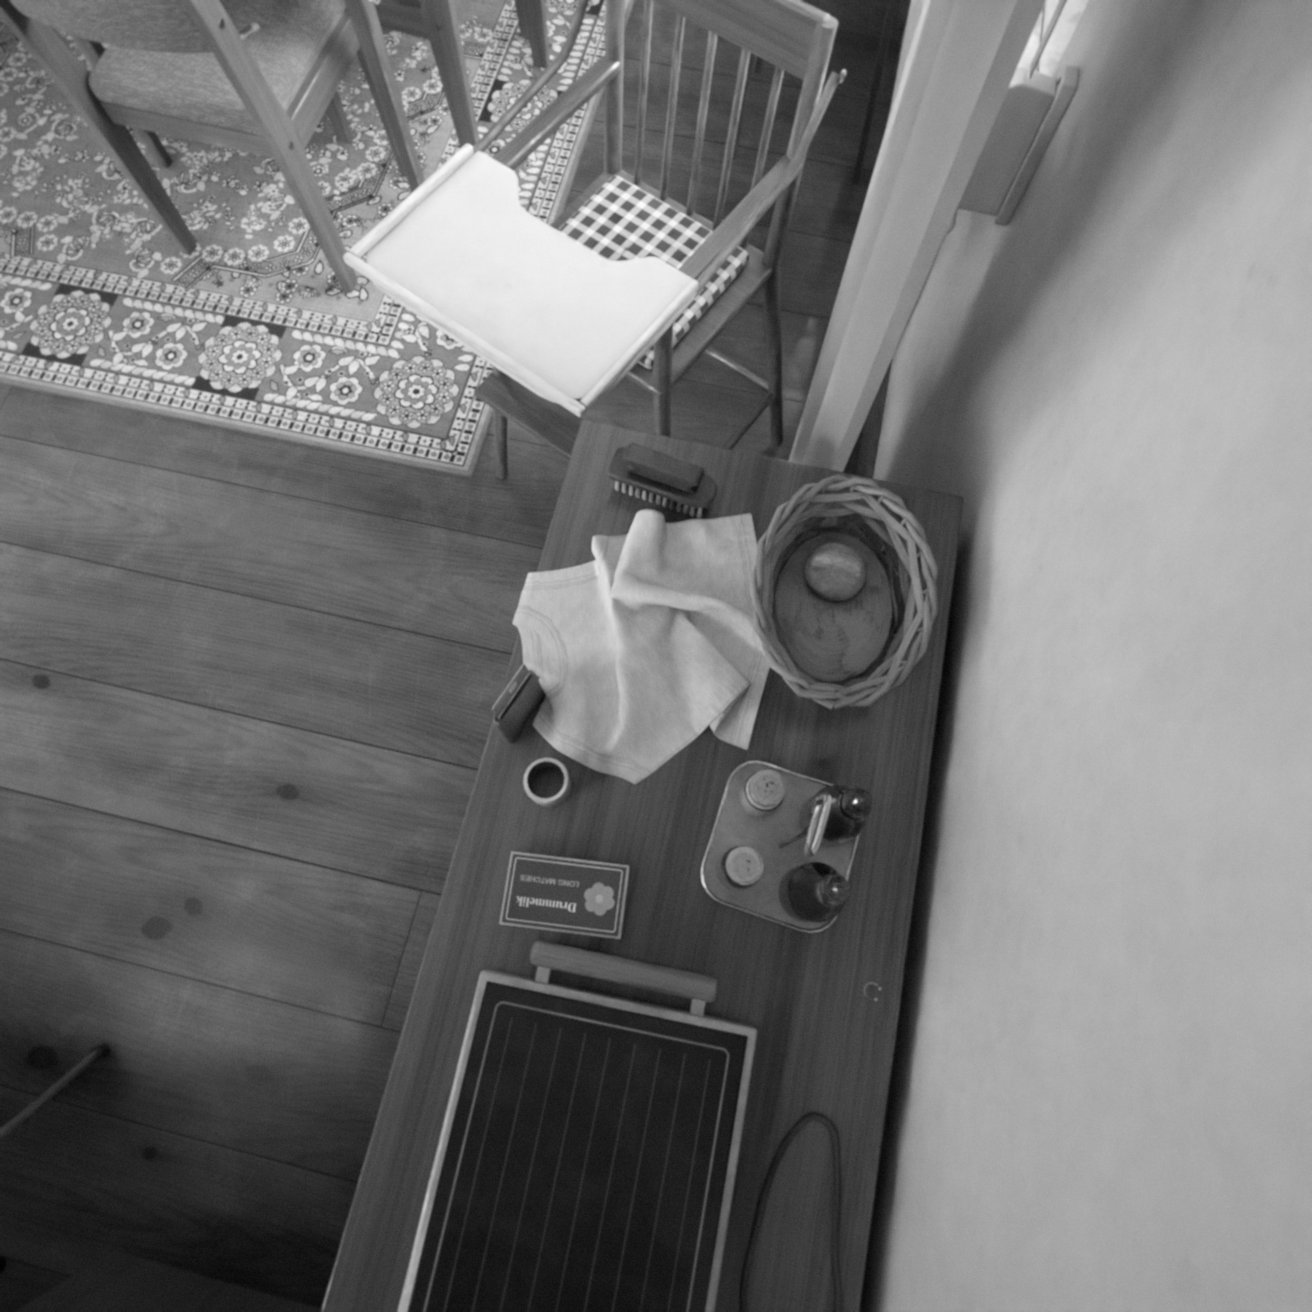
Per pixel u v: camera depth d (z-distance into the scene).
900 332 0.718
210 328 1.948
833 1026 0.742
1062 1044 0.494
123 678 1.688
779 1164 0.707
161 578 1.757
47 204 2.059
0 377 1.901
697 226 1.317
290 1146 1.433
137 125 1.687
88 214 2.050
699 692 0.824
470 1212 0.661
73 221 2.043
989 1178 0.547
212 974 1.517
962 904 0.706
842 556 0.835
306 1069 1.471
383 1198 0.695
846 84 2.228
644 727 0.812
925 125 0.579
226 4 1.654
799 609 0.855
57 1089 1.362
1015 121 0.923
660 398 1.264
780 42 1.045
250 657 1.706
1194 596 0.458
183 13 1.333
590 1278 0.648
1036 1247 0.471
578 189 2.100
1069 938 0.513
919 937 0.799
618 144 1.336
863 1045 0.737
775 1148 0.711
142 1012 1.495
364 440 1.860
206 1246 1.384
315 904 1.558
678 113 2.186
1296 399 0.404
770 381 1.637
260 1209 1.402
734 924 0.768
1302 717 0.355
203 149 2.120
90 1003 1.498
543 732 0.818
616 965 0.718
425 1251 0.652
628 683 0.813
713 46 1.111
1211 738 0.415
